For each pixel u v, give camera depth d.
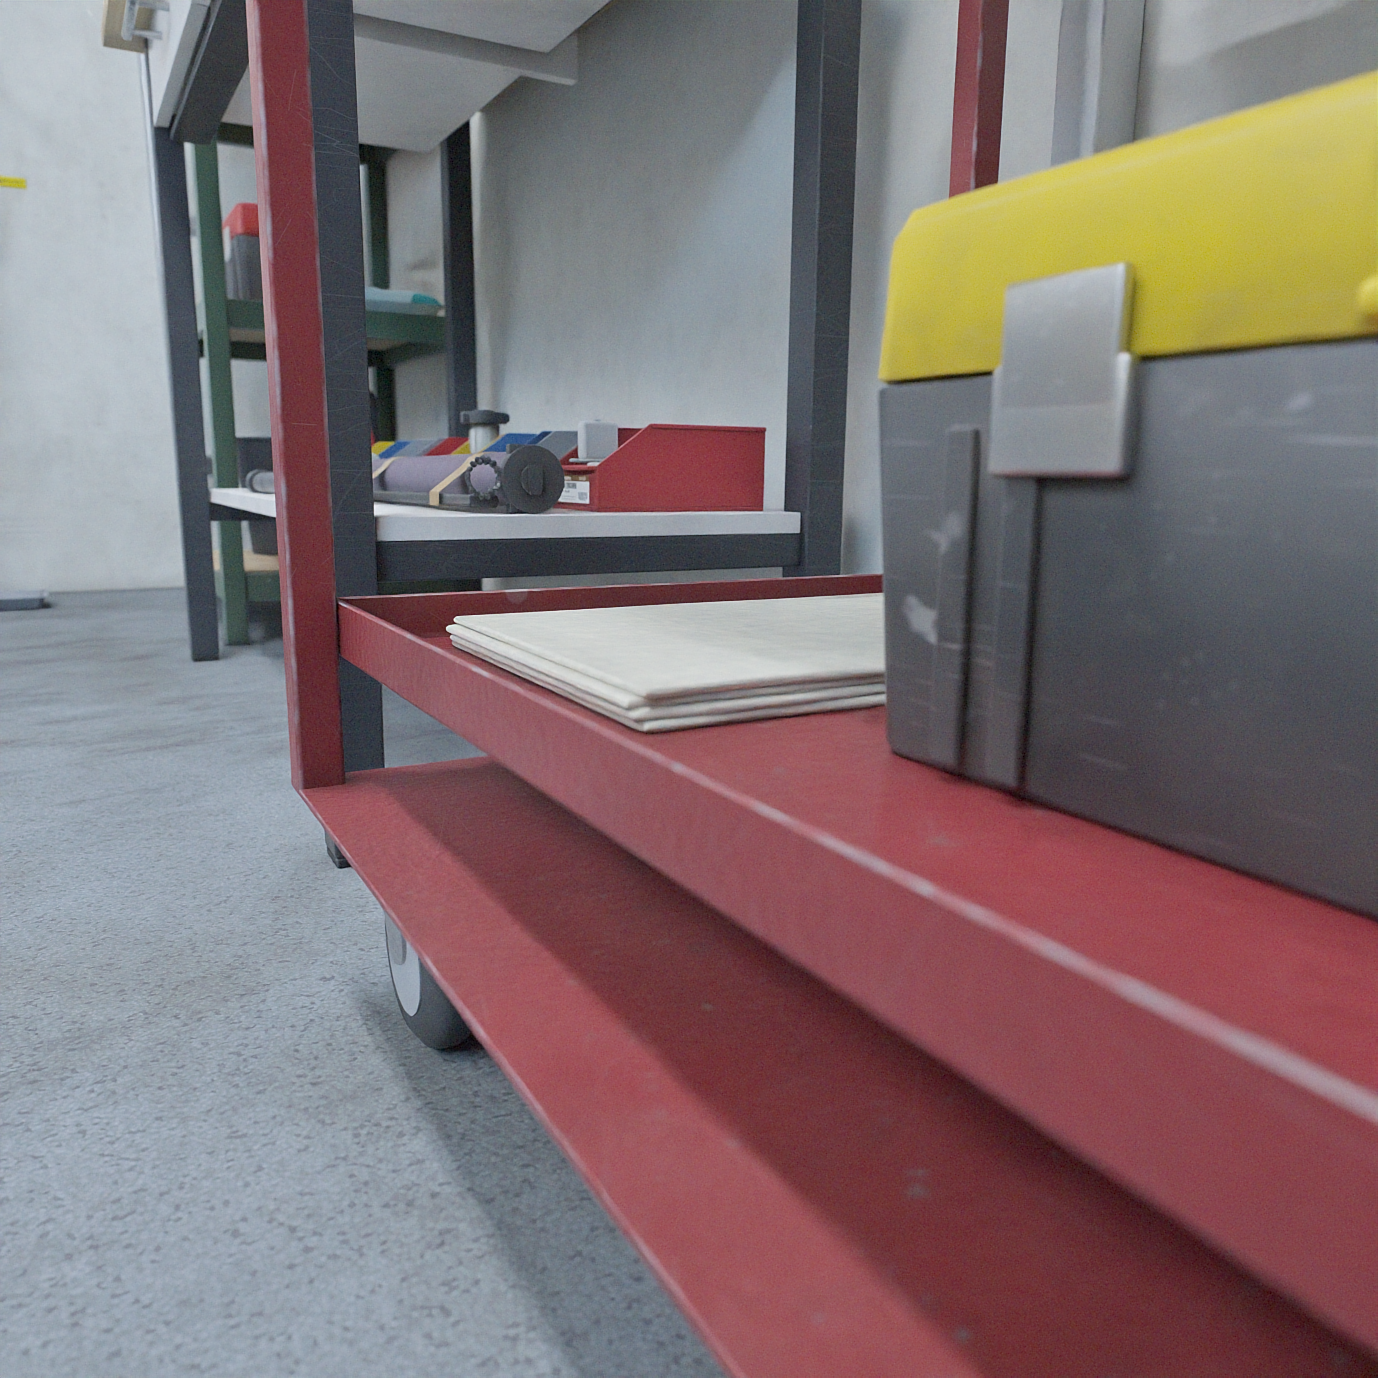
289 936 0.703
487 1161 0.477
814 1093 0.307
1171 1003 0.149
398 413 2.427
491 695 0.380
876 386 1.021
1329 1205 0.131
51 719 1.291
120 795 0.998
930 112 0.931
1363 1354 0.218
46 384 2.508
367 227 2.376
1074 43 0.751
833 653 0.495
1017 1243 0.248
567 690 0.454
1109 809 0.298
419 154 2.146
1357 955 0.224
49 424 2.524
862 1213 0.257
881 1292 0.233
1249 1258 0.141
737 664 0.458
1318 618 0.241
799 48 0.930
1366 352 0.225
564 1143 0.283
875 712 0.446
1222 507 0.257
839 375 0.967
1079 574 0.297
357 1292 0.400
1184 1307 0.229
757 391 1.192
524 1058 0.323
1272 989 0.208
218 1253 0.419
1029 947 0.170
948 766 0.353
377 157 2.332
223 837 0.888
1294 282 0.237
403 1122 0.505
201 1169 0.469
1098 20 0.733
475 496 0.861
